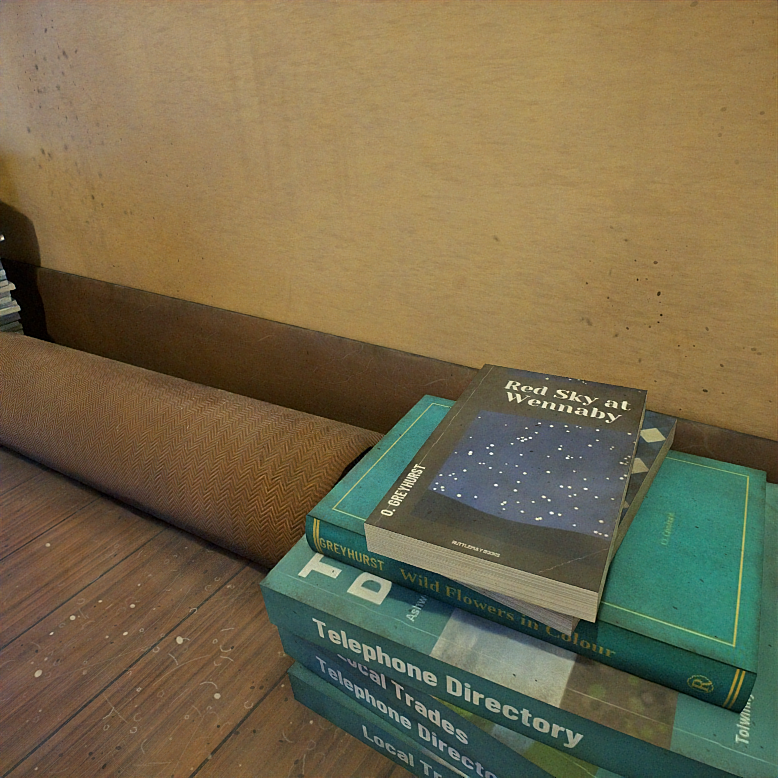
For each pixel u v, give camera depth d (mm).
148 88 613
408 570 315
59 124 734
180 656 457
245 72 532
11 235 946
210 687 432
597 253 425
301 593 329
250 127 557
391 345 577
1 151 849
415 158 474
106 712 416
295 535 461
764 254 363
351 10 448
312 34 476
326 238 564
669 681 259
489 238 468
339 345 606
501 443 334
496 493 297
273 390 687
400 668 308
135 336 816
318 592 329
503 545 266
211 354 728
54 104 721
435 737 335
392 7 429
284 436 509
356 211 531
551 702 263
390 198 504
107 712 416
